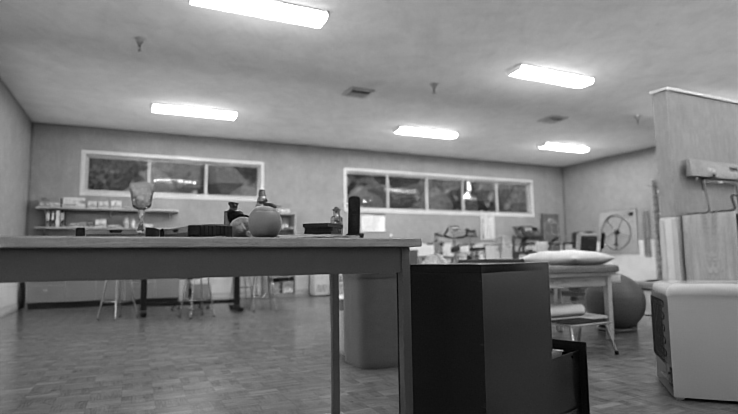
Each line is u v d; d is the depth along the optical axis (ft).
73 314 22.386
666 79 21.994
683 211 14.938
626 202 37.476
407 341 5.471
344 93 23.241
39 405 8.071
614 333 14.755
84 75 20.563
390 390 8.747
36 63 19.239
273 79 21.373
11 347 13.715
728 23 16.698
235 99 23.944
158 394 8.675
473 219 38.851
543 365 5.973
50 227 26.358
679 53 19.161
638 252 36.362
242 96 23.523
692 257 14.436
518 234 38.251
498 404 5.237
